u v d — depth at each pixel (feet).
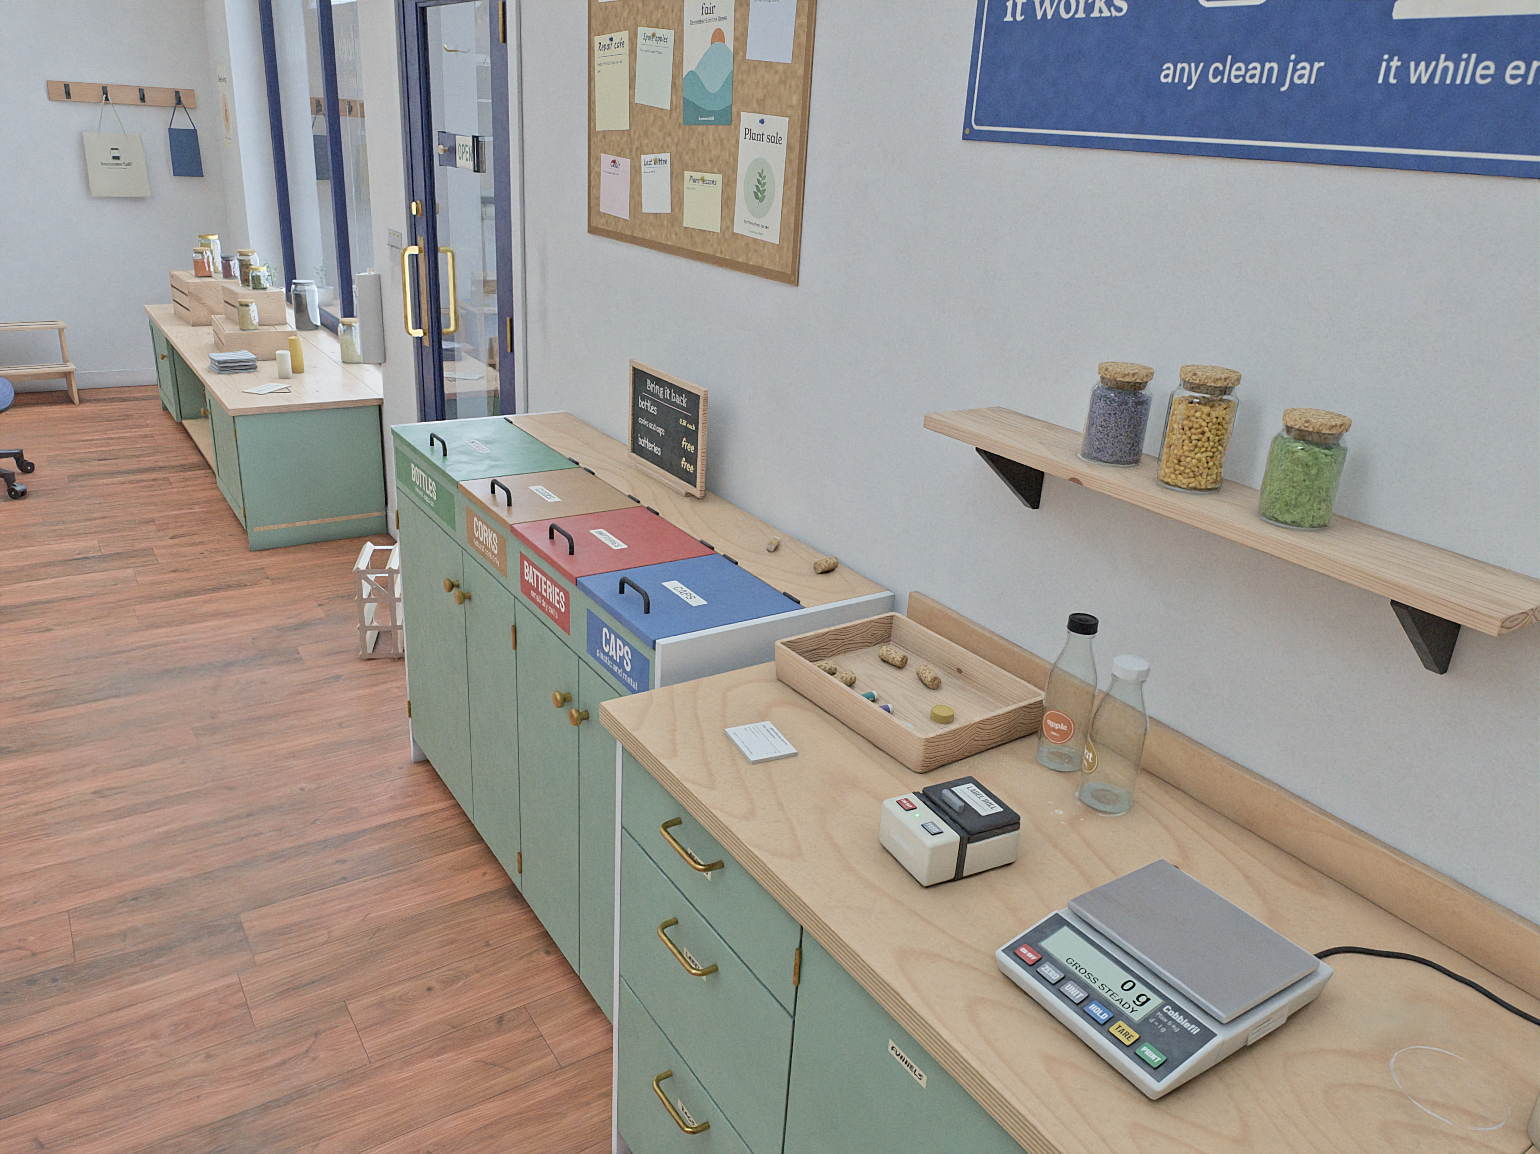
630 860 5.592
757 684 5.678
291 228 20.619
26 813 9.215
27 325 20.443
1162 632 5.014
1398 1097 3.417
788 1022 4.509
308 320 18.827
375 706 11.179
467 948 8.053
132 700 11.003
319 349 17.560
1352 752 4.354
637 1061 5.935
